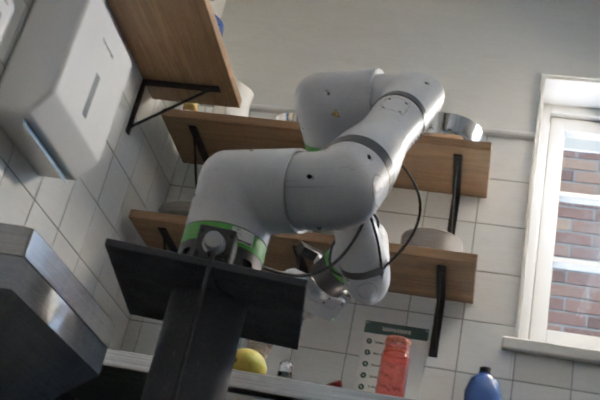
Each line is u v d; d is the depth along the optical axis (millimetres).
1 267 1349
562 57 2990
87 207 2390
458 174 2687
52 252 1435
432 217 2789
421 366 2573
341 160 1420
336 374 2600
